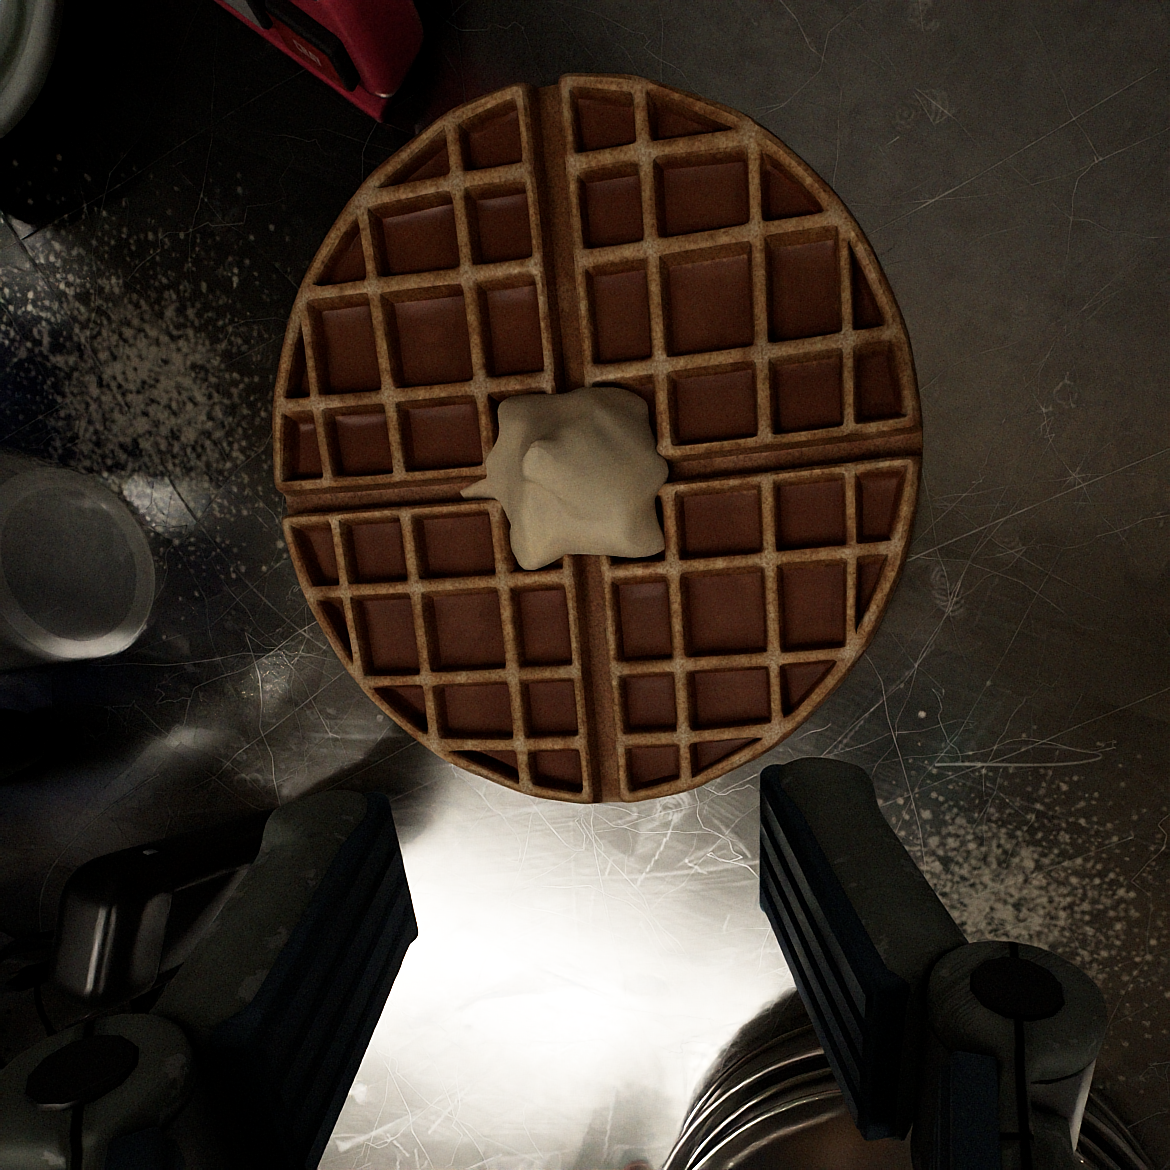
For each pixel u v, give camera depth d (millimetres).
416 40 270
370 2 252
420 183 268
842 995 104
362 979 116
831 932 105
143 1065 89
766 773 127
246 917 106
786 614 274
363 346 284
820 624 273
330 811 120
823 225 250
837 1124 258
